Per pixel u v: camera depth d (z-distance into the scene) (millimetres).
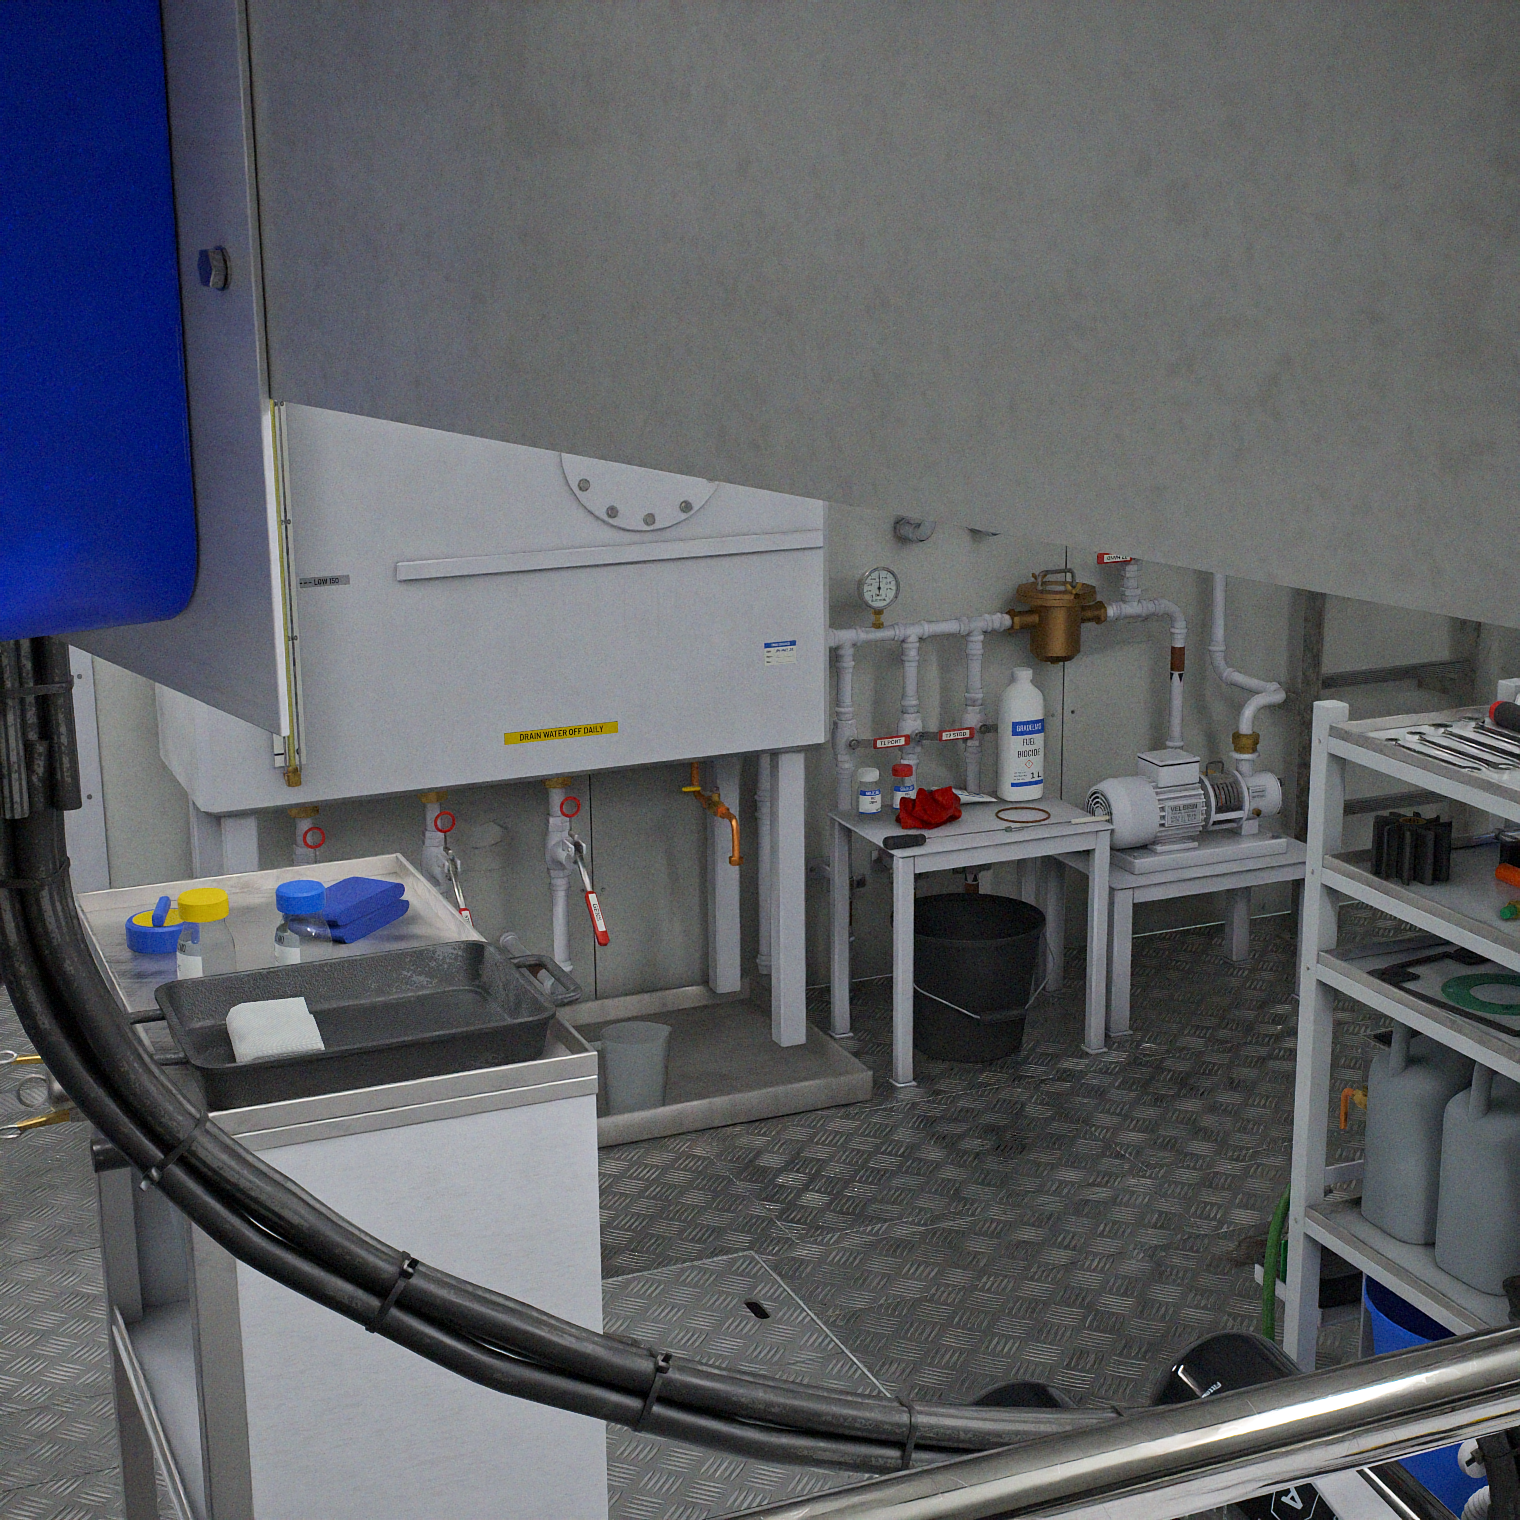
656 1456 3231
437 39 744
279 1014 1850
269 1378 1766
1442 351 459
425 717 4049
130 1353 2187
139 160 897
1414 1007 2800
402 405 800
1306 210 480
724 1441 1427
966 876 4949
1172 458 520
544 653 4107
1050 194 538
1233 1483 977
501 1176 1804
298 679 3929
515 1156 1804
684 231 654
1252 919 5411
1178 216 508
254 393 881
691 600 4193
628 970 4834
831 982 4712
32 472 896
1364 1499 1712
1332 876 2919
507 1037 1813
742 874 4887
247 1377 1759
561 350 714
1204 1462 971
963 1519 930
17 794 1262
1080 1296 3665
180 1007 1901
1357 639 5364
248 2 846
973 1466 947
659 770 4762
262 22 839
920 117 569
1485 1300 2830
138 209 900
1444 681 5369
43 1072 4588
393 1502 1829
